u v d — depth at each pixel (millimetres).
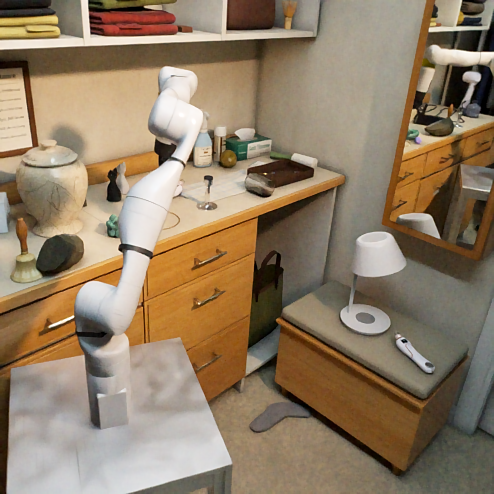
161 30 1518
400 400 1726
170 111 1045
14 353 1280
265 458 1909
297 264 2439
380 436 1839
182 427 1114
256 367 2221
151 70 1900
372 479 1855
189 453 1054
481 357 1929
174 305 1655
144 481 990
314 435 2020
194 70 2045
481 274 1849
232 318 1921
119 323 975
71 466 1010
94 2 1413
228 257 1770
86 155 1830
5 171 1639
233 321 1933
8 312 1227
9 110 1573
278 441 1983
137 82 1875
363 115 1998
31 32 1256
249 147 2220
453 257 1906
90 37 1376
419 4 1727
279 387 2249
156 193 1021
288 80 2204
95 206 1691
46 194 1385
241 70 2232
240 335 2003
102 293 980
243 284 1893
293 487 1806
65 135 1744
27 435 1070
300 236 2372
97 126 1821
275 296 2340
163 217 1039
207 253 1681
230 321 1919
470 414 2037
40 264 1271
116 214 1645
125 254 995
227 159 2071
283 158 2217
